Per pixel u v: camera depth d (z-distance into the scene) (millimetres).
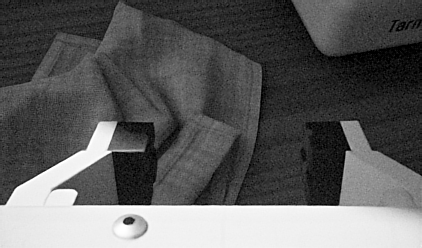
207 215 89
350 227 85
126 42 287
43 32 307
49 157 243
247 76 291
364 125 285
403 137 282
